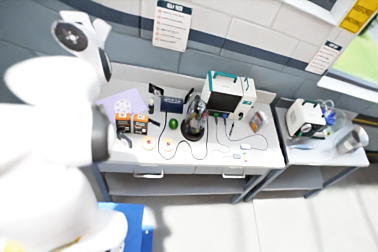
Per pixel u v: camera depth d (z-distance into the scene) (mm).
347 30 1178
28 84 417
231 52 1193
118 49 1057
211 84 1128
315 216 2335
